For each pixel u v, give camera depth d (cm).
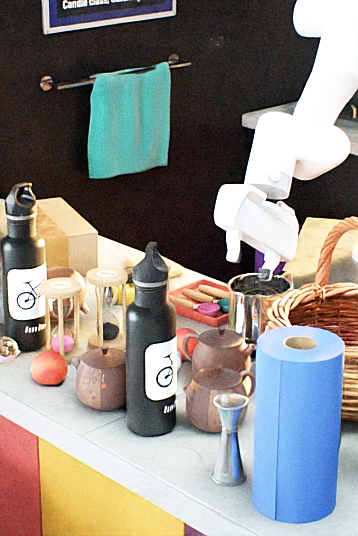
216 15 343.4
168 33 332.6
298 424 149.3
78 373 182.3
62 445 180.1
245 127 364.3
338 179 342.9
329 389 148.8
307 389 147.6
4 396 188.9
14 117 304.2
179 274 234.9
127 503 211.1
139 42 326.2
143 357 170.6
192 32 338.7
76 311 199.3
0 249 198.2
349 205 342.3
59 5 302.8
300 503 153.3
